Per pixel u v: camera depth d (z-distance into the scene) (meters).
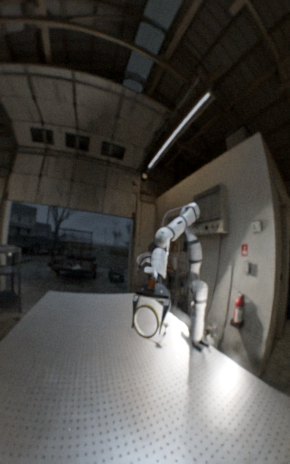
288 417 0.146
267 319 0.944
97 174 3.056
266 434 0.142
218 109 1.887
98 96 1.677
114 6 0.991
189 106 1.929
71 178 2.754
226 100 2.267
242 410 0.250
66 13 0.864
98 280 4.913
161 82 2.699
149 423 0.262
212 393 0.354
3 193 1.878
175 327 0.892
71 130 2.284
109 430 0.223
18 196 2.114
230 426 0.213
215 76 1.318
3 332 0.985
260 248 1.141
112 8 1.082
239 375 0.404
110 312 1.032
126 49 1.953
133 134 2.583
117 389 0.378
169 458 0.161
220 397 0.328
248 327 1.124
